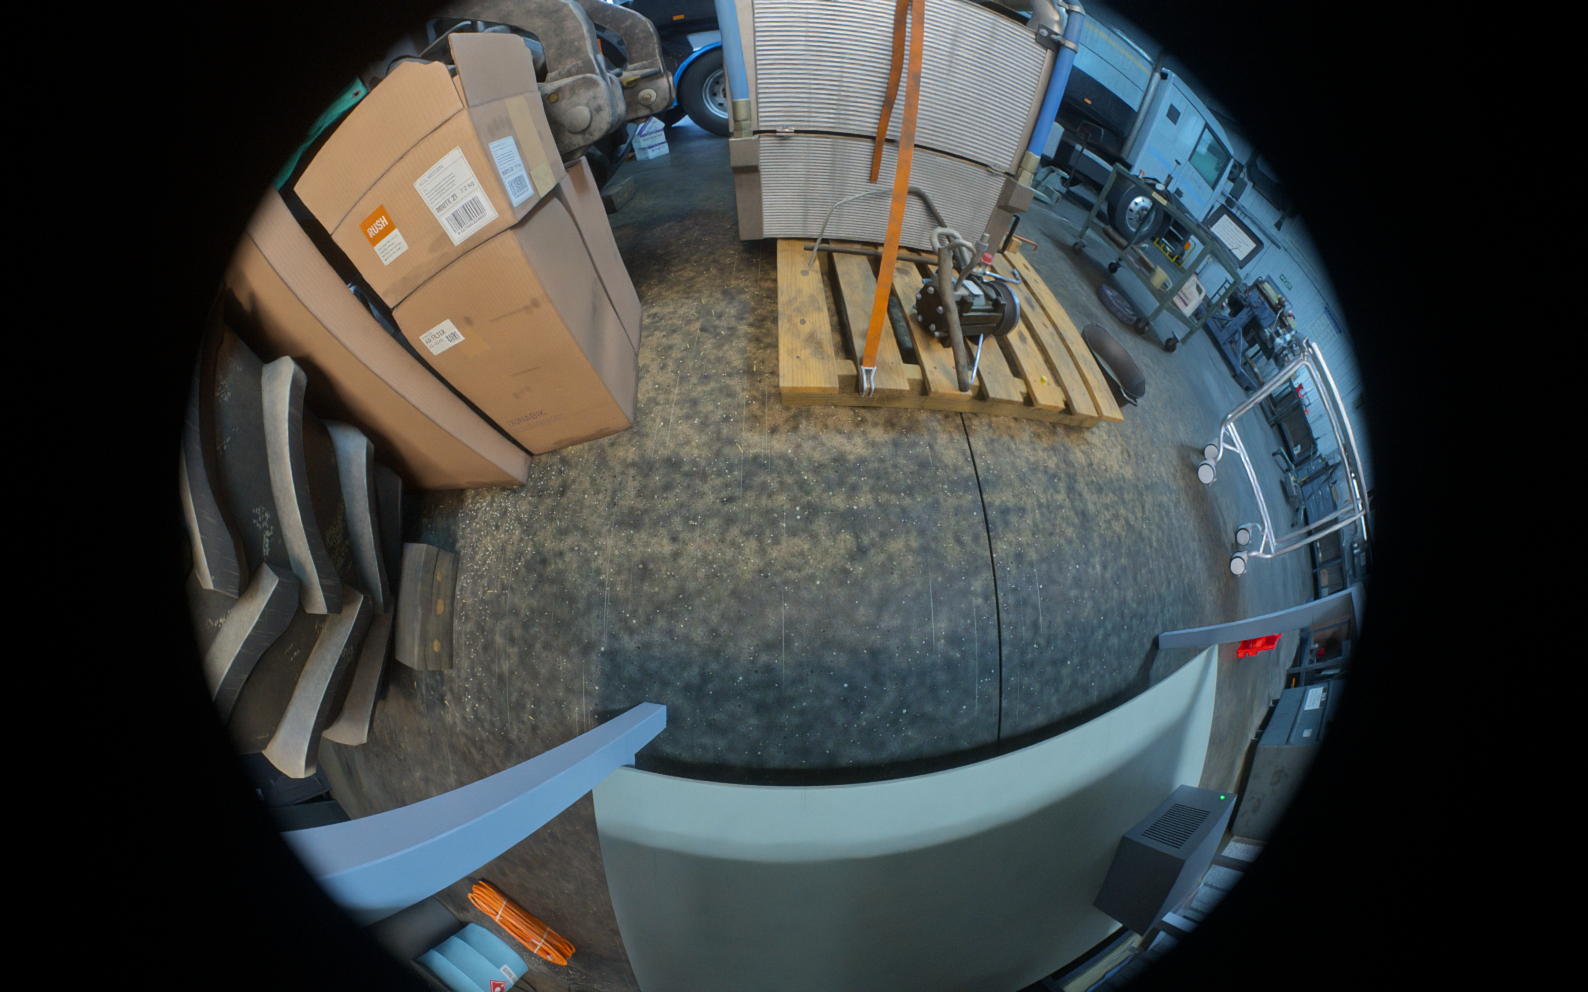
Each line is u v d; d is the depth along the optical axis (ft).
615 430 2.498
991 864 0.800
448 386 2.960
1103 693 1.678
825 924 0.739
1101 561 2.086
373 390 0.925
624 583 2.139
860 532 2.243
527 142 0.646
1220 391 3.262
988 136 1.312
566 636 2.000
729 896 0.831
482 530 2.273
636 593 2.116
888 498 2.323
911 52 0.631
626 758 1.179
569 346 1.601
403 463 1.782
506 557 2.193
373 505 1.195
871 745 1.751
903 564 2.161
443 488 2.378
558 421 2.184
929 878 0.823
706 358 2.794
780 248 2.744
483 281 0.991
